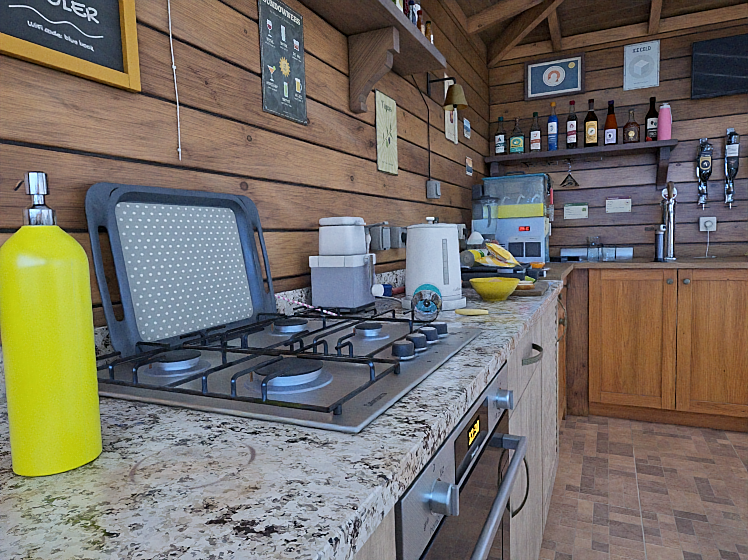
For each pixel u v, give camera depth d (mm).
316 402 612
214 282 1055
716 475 2264
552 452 1994
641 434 2732
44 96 773
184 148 1026
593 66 3320
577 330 2988
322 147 1523
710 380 2720
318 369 689
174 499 408
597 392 2953
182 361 768
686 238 3186
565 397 2930
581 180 3407
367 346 916
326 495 407
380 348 834
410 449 490
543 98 3447
